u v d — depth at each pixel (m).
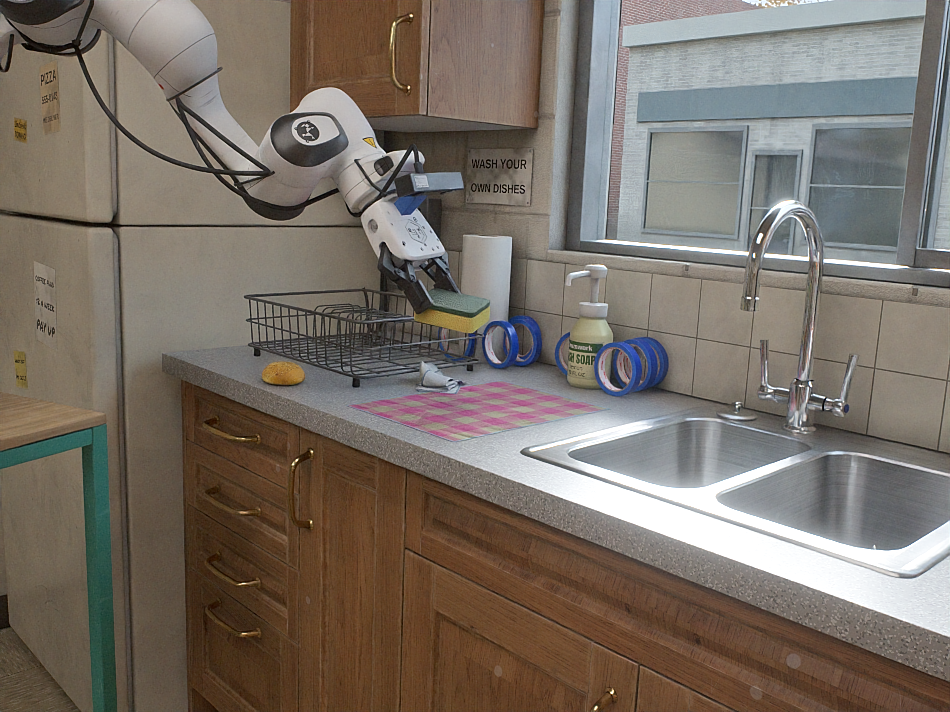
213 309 1.949
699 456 1.481
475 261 1.851
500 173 1.948
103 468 1.356
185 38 1.205
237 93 1.907
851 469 1.306
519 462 1.197
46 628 2.186
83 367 1.829
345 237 2.156
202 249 1.909
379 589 1.424
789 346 1.490
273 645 1.697
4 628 2.502
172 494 1.950
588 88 1.833
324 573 1.546
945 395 1.316
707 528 0.983
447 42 1.661
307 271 2.098
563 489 1.094
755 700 0.941
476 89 1.728
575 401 1.564
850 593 0.831
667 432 1.431
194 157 1.864
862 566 0.895
